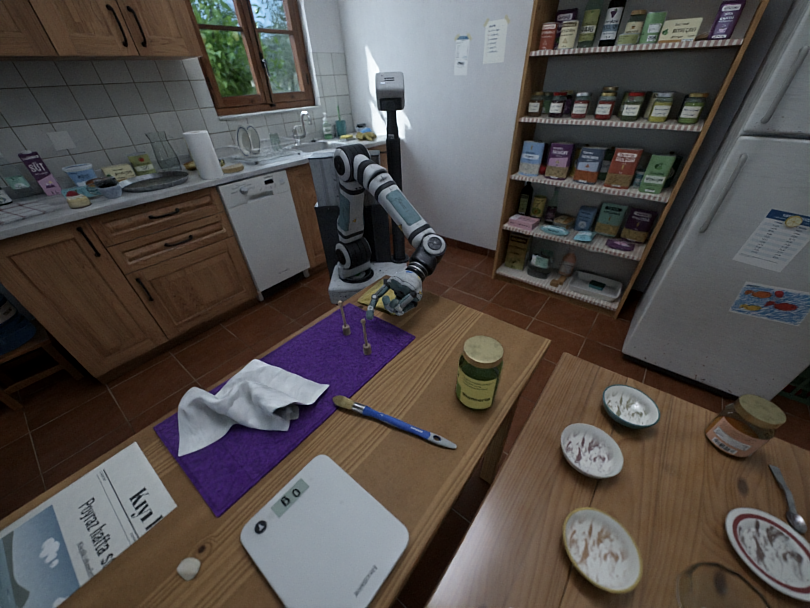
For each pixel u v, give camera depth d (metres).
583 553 0.465
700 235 1.261
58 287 1.403
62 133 1.604
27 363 1.809
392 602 0.423
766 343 1.300
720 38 1.240
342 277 1.265
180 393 1.665
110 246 1.497
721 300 1.324
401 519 0.497
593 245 1.916
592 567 0.452
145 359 1.849
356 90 2.774
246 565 0.455
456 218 2.797
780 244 1.131
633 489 0.539
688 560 0.458
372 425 0.633
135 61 1.722
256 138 2.025
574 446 0.596
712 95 1.500
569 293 2.154
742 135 1.073
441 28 2.106
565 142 1.801
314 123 2.682
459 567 0.462
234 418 0.611
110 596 0.430
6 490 1.283
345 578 0.426
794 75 0.908
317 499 0.508
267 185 1.959
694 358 1.503
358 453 0.587
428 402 0.673
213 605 0.421
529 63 1.659
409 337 0.835
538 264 2.261
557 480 0.555
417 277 0.814
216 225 1.838
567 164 1.812
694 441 0.604
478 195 2.554
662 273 1.484
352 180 0.991
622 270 2.143
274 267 2.213
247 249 2.010
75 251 1.408
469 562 0.466
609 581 0.433
